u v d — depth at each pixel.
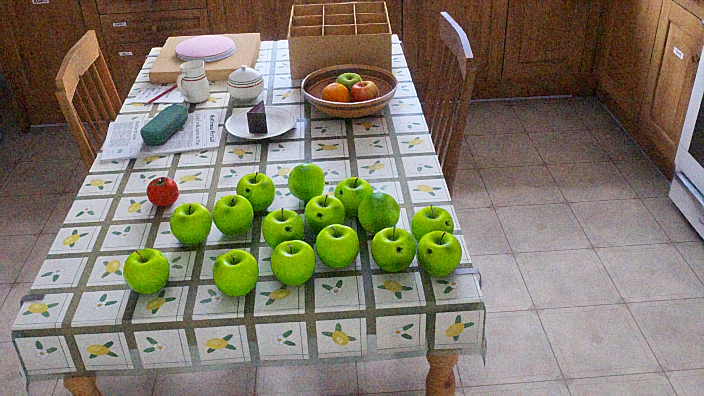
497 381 1.980
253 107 1.695
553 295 2.280
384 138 1.665
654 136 2.792
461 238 1.319
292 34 2.010
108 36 3.173
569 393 1.932
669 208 2.677
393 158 1.583
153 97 1.907
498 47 3.312
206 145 1.654
